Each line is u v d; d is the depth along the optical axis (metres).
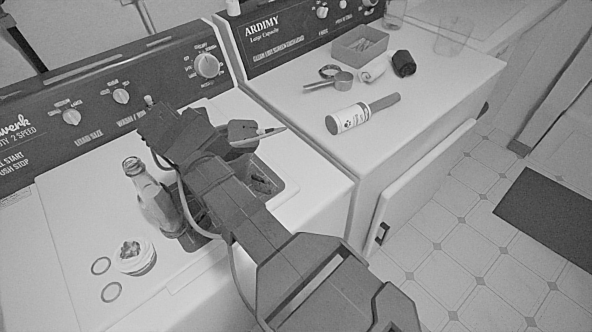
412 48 1.049
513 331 1.261
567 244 1.488
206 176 0.319
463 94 0.871
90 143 0.741
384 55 1.024
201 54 0.815
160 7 0.874
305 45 1.030
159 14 0.883
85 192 0.654
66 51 0.788
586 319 1.280
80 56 0.814
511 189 1.712
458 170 1.836
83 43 0.802
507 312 1.310
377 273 1.441
